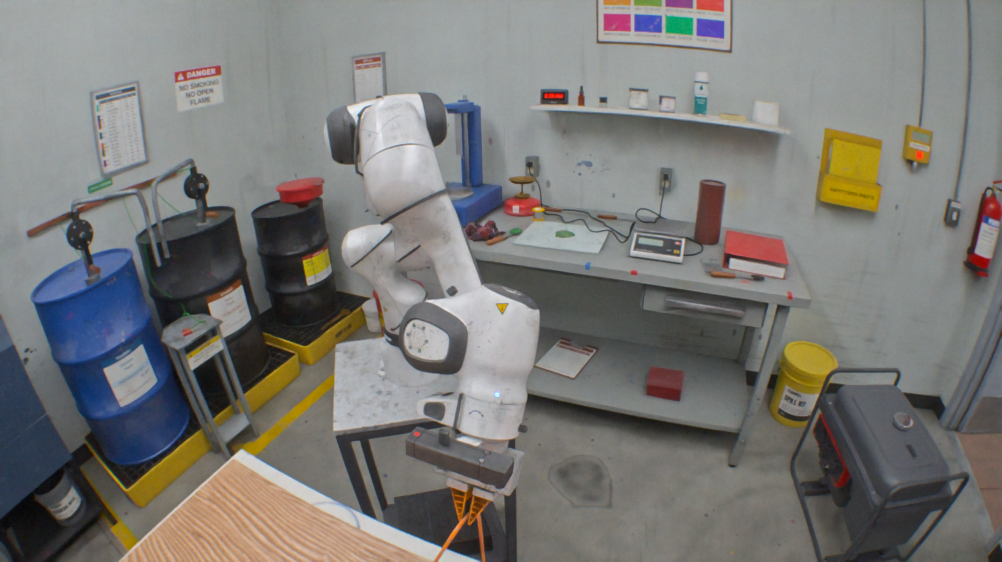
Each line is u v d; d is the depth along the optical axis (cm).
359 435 97.9
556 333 260.8
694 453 197.3
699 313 165.0
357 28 239.8
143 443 157.0
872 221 179.9
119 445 149.4
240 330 211.7
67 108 137.5
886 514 102.9
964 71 127.5
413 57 236.0
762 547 144.5
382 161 60.8
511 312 53.4
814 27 156.9
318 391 242.3
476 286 68.8
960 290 167.3
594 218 217.7
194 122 217.8
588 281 253.1
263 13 241.4
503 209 235.5
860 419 134.3
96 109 153.6
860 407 138.8
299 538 67.0
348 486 182.1
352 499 175.6
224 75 229.0
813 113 173.9
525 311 54.1
